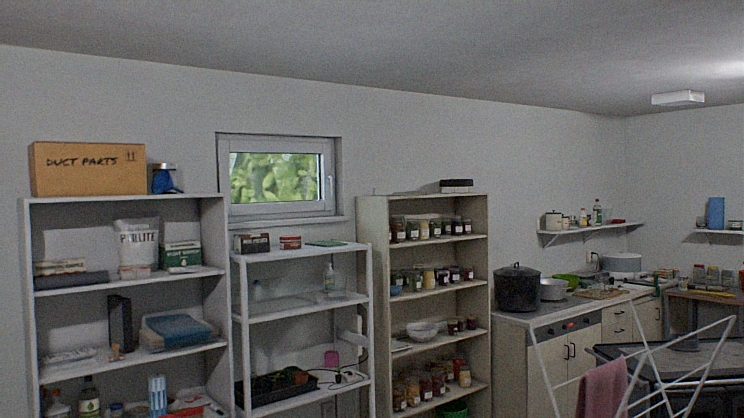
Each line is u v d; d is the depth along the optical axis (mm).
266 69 2804
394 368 3563
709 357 2856
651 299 4524
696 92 3805
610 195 5199
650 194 5186
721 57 2756
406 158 3590
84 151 2126
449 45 2392
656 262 5170
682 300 4863
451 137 3846
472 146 3984
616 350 3006
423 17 1976
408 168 3603
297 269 3102
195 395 2736
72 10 1814
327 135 3205
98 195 2162
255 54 2478
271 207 3060
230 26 2035
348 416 3349
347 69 2848
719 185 4707
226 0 1749
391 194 3268
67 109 2372
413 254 3642
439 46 2405
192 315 2728
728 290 4489
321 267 3201
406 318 3617
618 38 2335
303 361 3141
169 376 2665
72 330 2399
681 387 2558
